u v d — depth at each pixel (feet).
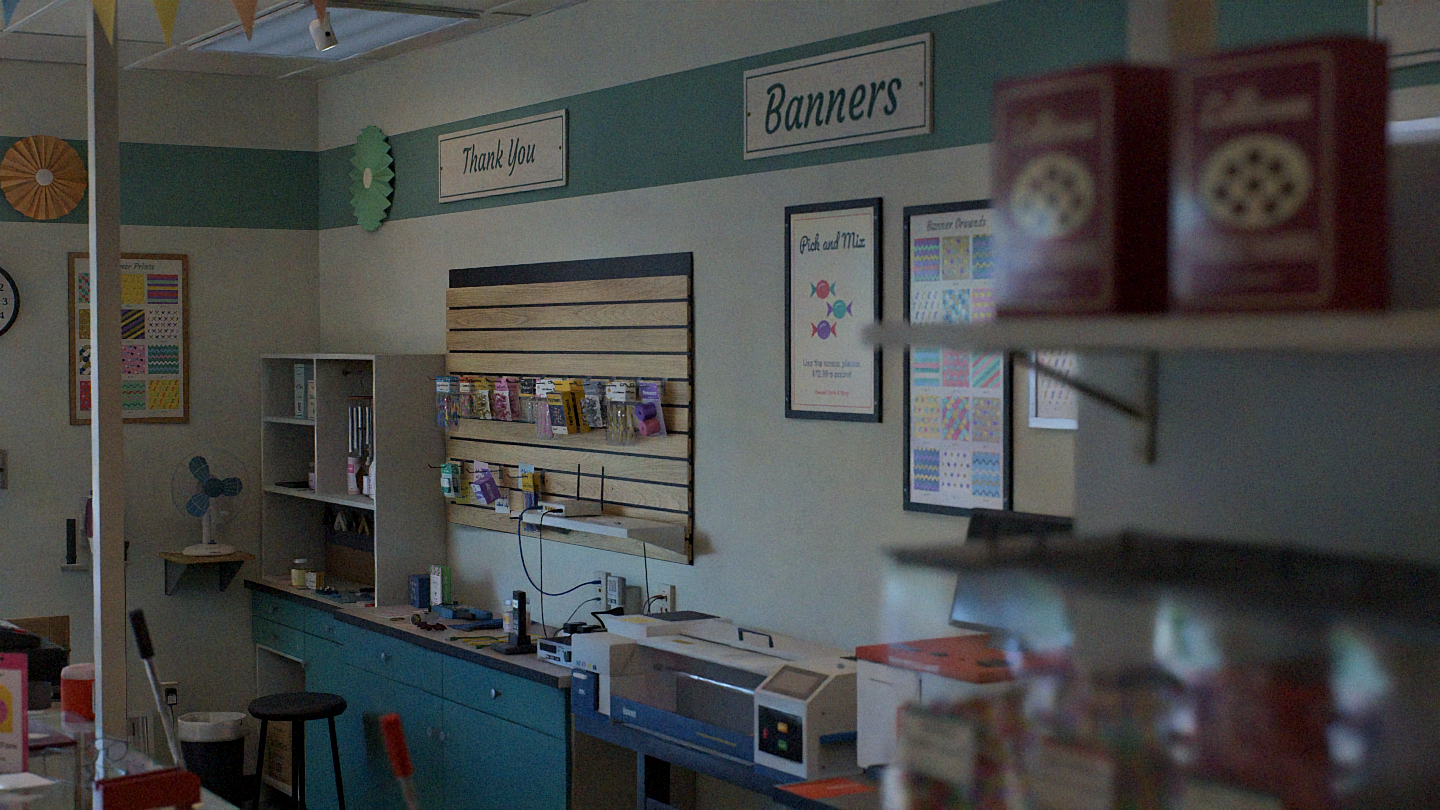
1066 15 14.679
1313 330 4.421
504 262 22.553
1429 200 5.151
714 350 18.849
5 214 25.160
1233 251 4.953
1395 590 4.506
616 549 20.361
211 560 25.647
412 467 23.748
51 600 25.579
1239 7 13.266
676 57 19.326
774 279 17.974
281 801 26.684
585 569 21.081
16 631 17.924
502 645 19.885
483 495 22.341
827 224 17.220
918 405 16.202
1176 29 6.198
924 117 16.042
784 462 17.896
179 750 11.747
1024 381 15.149
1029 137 5.440
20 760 13.607
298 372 26.057
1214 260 5.000
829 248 17.202
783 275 17.852
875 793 13.968
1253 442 5.670
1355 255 4.747
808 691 14.945
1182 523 5.908
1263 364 5.633
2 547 25.246
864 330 5.823
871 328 5.794
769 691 15.268
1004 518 5.420
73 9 21.389
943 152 15.913
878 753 14.263
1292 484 5.553
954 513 15.811
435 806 21.065
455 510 23.610
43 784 13.202
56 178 25.388
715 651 16.708
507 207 22.463
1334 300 4.723
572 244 21.184
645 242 19.894
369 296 25.874
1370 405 5.322
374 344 25.765
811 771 14.850
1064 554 5.280
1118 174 5.163
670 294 19.365
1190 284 5.061
